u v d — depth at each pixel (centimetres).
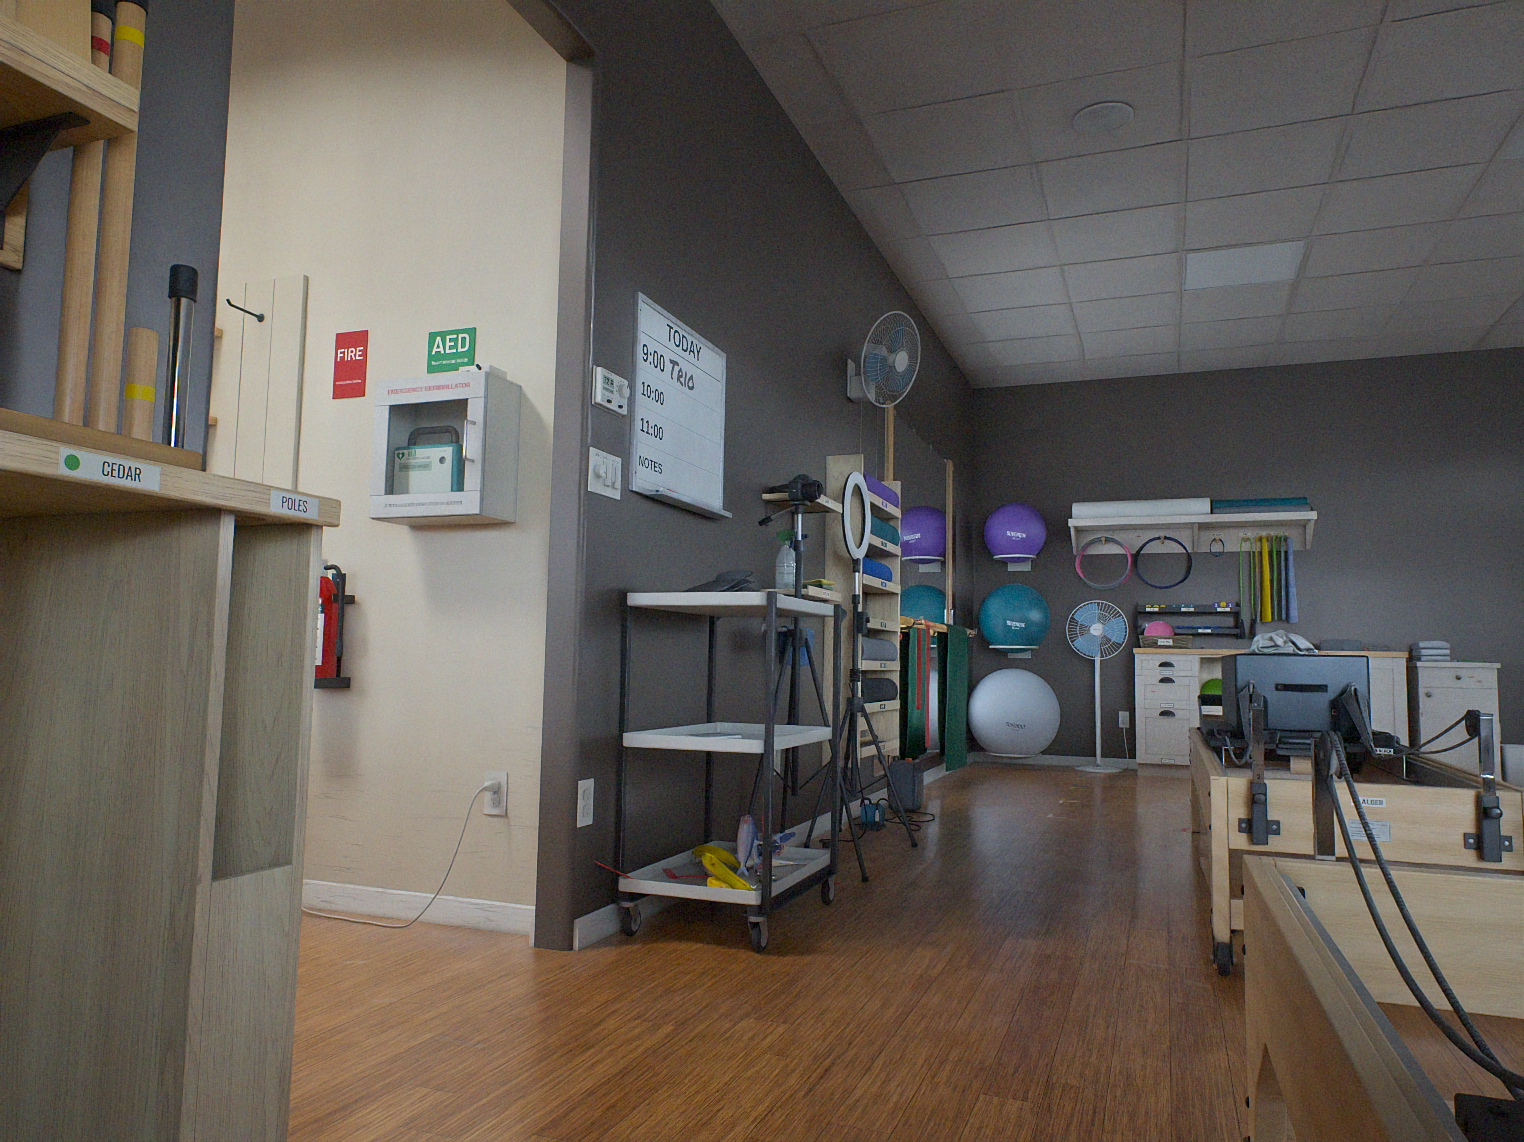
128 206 133.2
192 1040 108.6
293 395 312.9
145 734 113.8
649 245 300.0
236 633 127.4
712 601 264.5
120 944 112.4
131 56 134.0
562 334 271.0
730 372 355.2
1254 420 740.2
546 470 281.0
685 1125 161.0
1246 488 738.2
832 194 469.1
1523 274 565.3
